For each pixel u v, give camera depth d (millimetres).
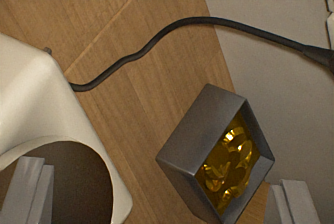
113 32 745
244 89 926
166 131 863
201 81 882
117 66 754
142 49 779
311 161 957
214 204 925
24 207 157
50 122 530
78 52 718
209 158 863
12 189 163
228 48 880
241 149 900
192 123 868
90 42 726
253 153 956
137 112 813
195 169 837
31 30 666
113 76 766
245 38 844
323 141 905
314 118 880
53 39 689
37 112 518
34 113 516
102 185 570
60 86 526
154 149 857
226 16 835
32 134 521
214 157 866
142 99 812
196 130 861
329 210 1024
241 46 861
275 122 939
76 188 546
